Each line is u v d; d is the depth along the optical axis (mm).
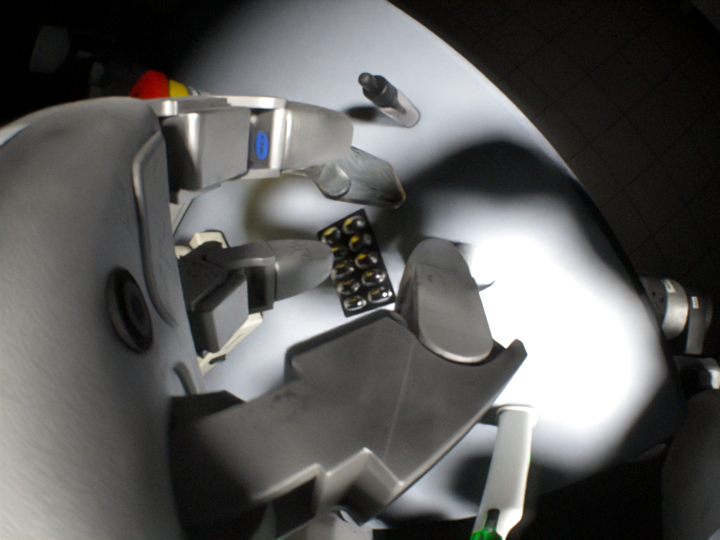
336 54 309
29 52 1340
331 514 132
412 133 277
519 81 923
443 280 64
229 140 71
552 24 801
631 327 191
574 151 864
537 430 238
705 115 531
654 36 573
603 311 205
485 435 265
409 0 1077
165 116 58
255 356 426
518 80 924
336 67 311
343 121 102
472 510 275
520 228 238
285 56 348
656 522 626
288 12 340
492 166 244
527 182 230
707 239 609
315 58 324
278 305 388
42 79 1764
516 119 227
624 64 688
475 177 253
